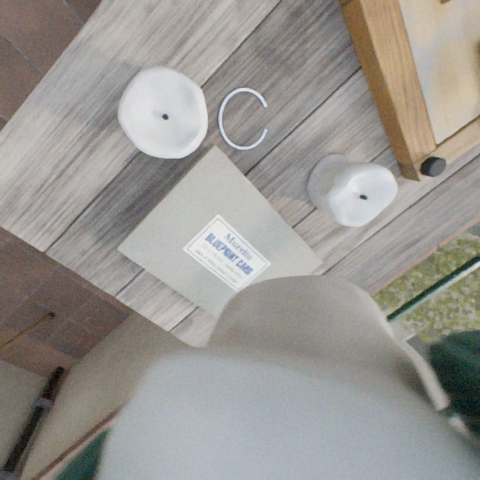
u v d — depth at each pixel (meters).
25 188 0.283
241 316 0.067
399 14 0.246
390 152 0.336
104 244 0.326
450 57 0.271
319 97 0.292
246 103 0.283
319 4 0.256
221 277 0.331
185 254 0.309
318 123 0.305
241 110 0.285
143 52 0.249
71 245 0.319
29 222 0.299
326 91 0.291
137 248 0.295
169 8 0.238
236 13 0.248
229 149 0.301
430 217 0.392
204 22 0.247
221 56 0.260
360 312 0.078
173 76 0.201
